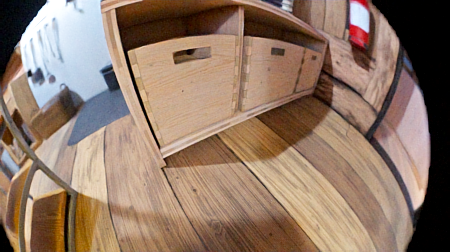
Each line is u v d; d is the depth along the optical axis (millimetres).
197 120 418
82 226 285
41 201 241
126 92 233
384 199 235
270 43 338
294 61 462
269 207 350
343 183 360
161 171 444
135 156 490
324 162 435
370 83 338
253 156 472
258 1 193
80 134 621
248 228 316
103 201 361
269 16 308
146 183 413
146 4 140
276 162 451
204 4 221
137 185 408
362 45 202
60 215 236
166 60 244
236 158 470
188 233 314
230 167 447
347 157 439
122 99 854
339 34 347
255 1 192
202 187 403
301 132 552
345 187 347
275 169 432
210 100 392
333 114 680
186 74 295
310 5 353
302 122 603
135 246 278
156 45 208
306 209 328
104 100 910
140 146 524
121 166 459
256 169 437
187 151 498
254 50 335
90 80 932
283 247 267
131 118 668
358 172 376
